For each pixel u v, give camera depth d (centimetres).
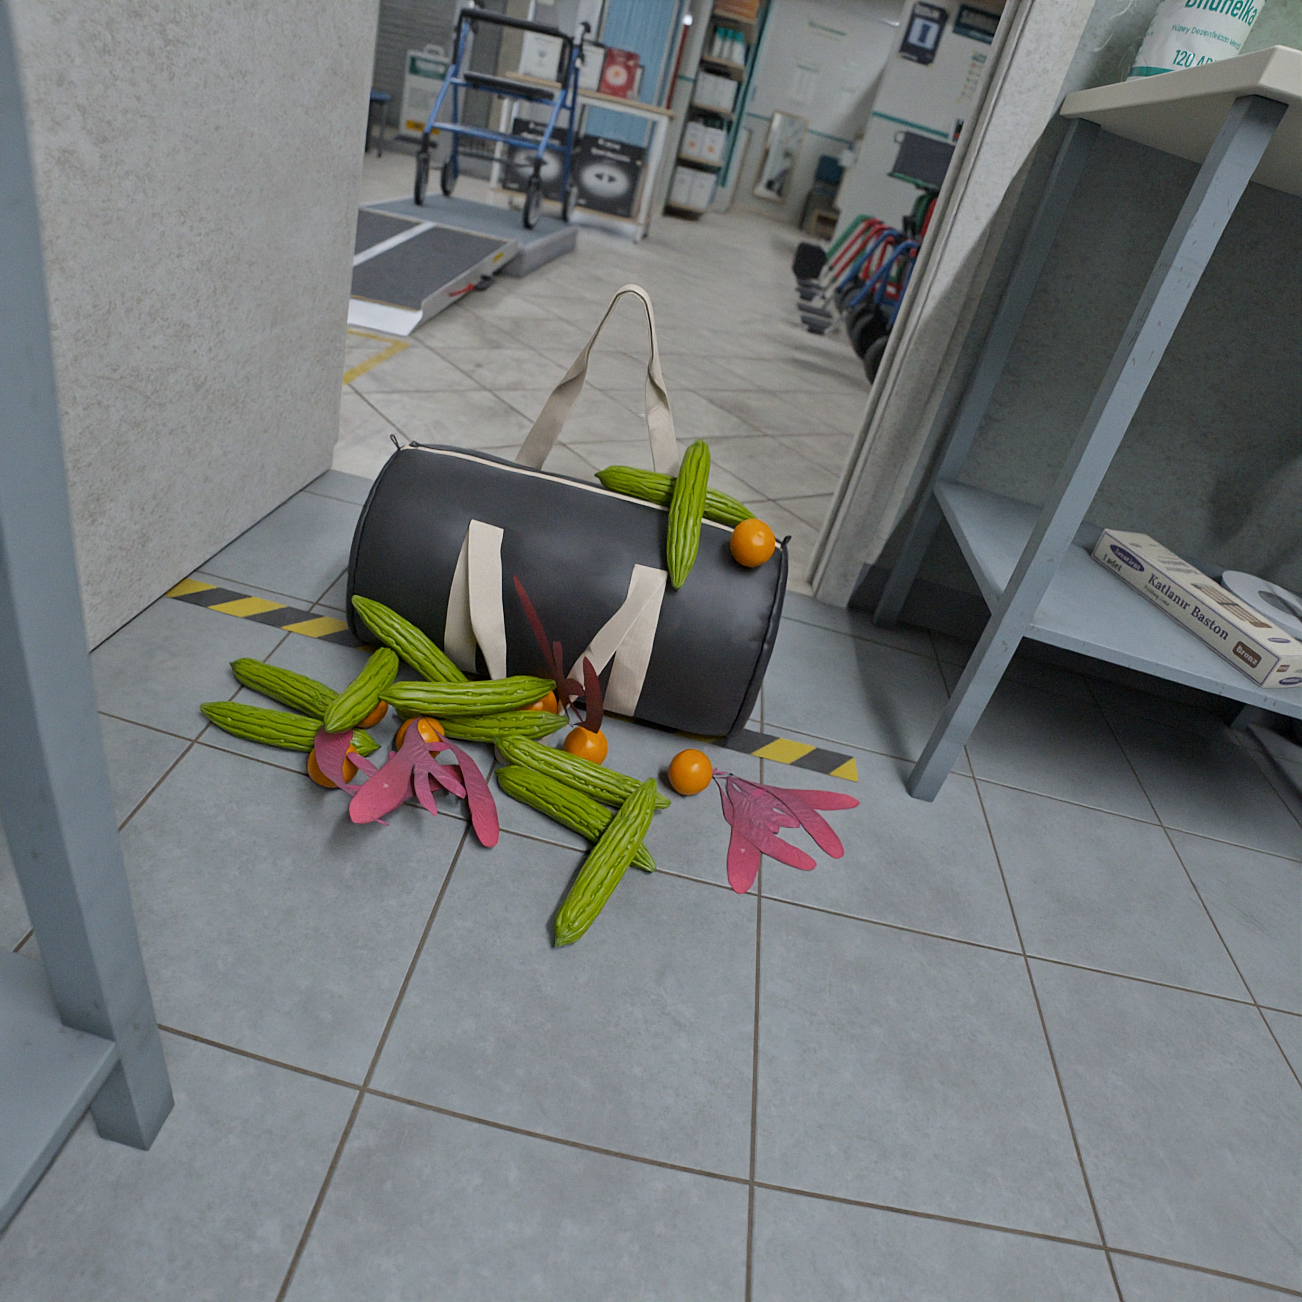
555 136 452.0
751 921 83.4
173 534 101.3
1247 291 112.1
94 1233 48.3
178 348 91.0
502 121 447.4
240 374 105.6
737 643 93.5
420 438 164.1
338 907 73.3
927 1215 61.6
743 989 76.3
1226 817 119.2
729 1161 62.2
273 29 88.2
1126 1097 74.3
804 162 915.5
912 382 124.4
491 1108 61.7
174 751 83.3
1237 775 130.6
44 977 47.3
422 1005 67.5
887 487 133.3
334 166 111.2
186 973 64.2
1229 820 118.7
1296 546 130.1
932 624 146.1
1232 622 97.3
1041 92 102.3
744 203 946.6
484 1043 66.1
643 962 76.4
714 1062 69.3
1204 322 115.0
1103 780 119.7
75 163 68.2
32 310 26.5
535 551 93.1
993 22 429.3
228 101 85.0
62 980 42.7
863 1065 72.0
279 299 109.1
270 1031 62.2
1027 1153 67.6
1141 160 105.7
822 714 116.8
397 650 94.4
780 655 127.3
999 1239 60.9
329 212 114.3
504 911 77.6
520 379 209.3
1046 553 87.3
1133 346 75.6
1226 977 90.7
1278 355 115.8
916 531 132.9
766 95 883.9
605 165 457.9
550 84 434.3
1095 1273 60.0
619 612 92.8
